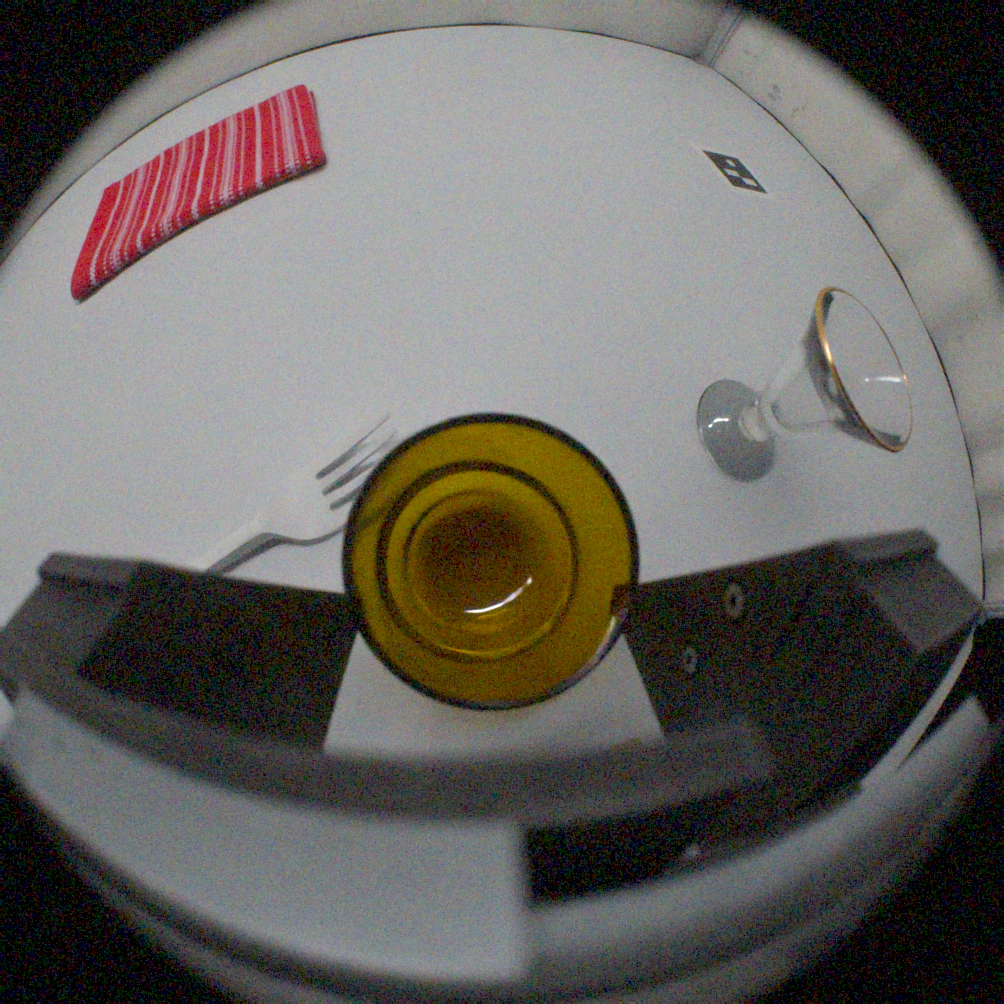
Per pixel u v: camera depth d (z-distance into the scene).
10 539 0.149
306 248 0.199
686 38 0.278
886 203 0.245
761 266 0.237
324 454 0.180
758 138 0.284
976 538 0.256
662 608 0.093
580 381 0.205
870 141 0.187
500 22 0.277
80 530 0.163
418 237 0.207
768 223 0.249
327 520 0.179
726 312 0.224
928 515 0.236
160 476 0.175
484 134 0.226
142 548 0.170
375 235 0.204
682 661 0.080
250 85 0.222
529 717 0.183
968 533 0.252
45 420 0.165
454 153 0.220
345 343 0.195
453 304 0.203
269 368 0.189
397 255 0.204
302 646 0.081
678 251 0.227
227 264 0.193
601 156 0.234
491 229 0.212
